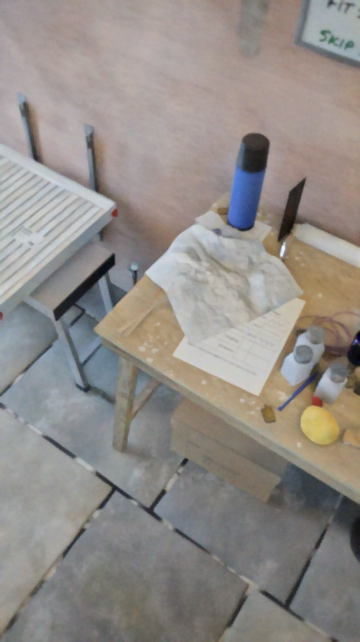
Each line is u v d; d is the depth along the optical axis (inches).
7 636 61.98
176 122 61.13
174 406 80.36
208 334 49.34
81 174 77.93
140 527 69.89
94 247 71.75
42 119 74.59
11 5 63.48
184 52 54.32
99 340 79.69
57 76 67.15
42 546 68.00
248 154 50.08
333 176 54.08
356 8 41.99
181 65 55.58
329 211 57.25
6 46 68.79
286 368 46.37
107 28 57.77
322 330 45.85
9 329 87.22
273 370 47.59
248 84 52.61
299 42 46.26
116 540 68.83
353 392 46.66
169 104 59.96
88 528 69.56
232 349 48.66
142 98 61.62
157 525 70.12
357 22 42.64
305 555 68.66
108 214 73.53
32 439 76.38
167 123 62.01
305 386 46.62
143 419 78.90
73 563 66.97
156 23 53.89
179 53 54.73
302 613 64.73
